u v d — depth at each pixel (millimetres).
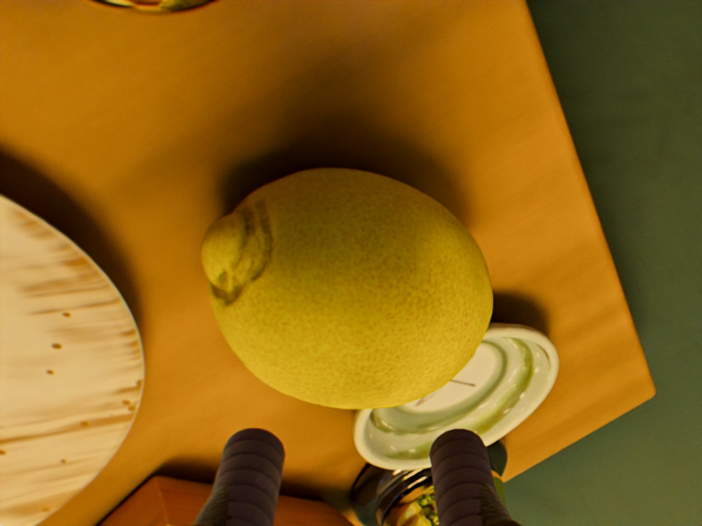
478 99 312
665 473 567
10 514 346
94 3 184
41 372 305
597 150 667
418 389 300
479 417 456
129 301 314
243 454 212
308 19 261
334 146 301
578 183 370
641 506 563
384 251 271
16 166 257
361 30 271
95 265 270
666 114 665
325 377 279
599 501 570
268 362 278
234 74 264
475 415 455
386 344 277
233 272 267
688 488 560
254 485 204
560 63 705
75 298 279
